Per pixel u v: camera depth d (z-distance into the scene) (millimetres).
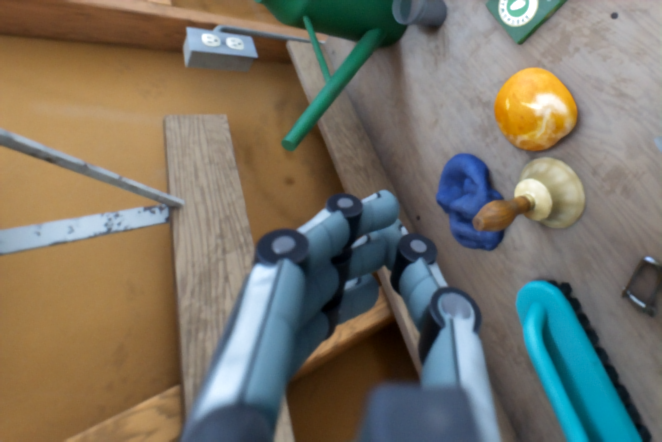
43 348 338
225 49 604
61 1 553
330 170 701
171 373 372
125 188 337
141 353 371
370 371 476
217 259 381
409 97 606
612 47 387
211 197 427
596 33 400
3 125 456
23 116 476
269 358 67
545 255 414
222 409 58
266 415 61
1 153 433
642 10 370
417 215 563
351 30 572
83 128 506
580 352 340
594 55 399
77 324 362
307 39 813
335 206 119
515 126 398
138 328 384
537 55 448
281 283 84
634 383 340
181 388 301
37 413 310
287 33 832
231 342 71
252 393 61
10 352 326
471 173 463
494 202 326
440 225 528
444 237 521
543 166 412
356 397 445
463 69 530
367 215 123
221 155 476
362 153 628
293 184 630
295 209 595
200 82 687
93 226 355
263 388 63
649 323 337
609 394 321
